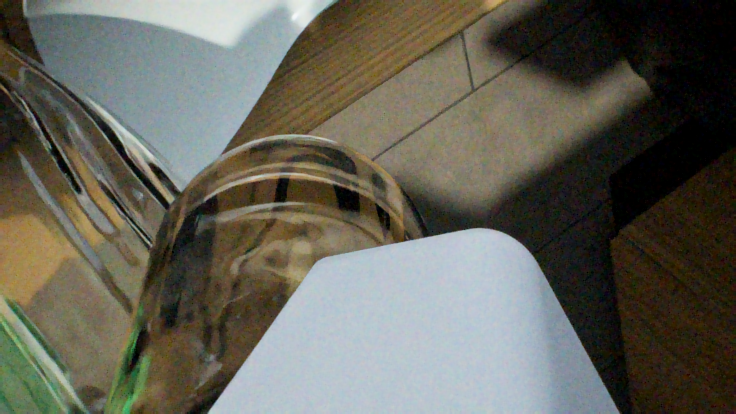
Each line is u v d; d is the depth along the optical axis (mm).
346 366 95
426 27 522
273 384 98
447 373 89
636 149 2109
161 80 463
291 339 102
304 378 96
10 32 431
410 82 1807
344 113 1769
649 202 2047
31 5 403
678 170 2077
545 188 2035
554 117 1981
